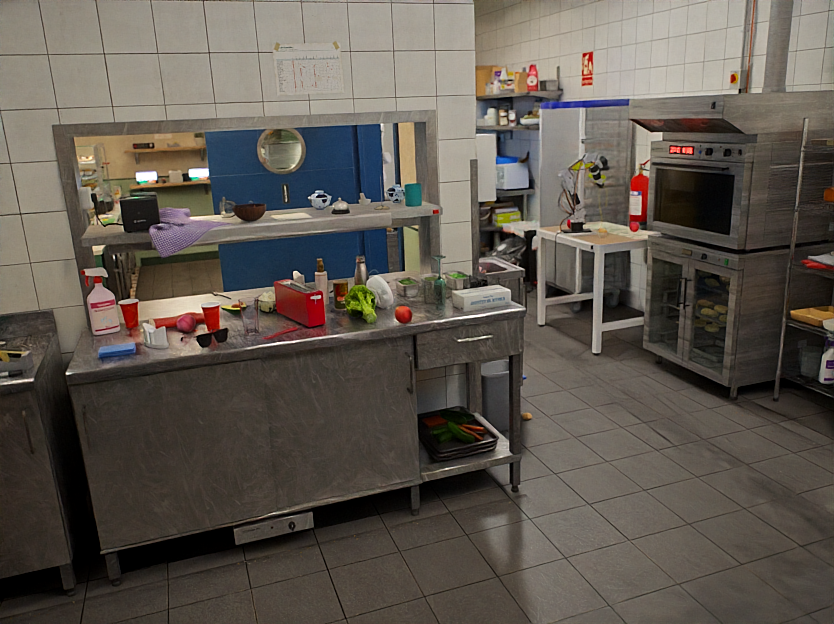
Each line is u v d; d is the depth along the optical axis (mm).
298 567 2782
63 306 2925
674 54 5239
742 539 2845
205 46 2865
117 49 2761
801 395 4196
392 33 3109
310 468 2874
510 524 3012
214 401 2644
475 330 2951
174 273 8299
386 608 2531
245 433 2718
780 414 3957
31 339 2841
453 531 2978
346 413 2868
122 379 2509
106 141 8305
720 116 3607
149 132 2862
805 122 3685
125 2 2731
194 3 2813
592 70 6246
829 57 4039
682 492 3205
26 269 2843
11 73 2661
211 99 2922
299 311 2869
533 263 6926
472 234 3481
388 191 3351
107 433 2538
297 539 2966
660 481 3306
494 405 3814
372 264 5249
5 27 2619
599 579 2640
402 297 3246
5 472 2451
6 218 2774
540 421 3989
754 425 3834
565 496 3211
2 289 2831
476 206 3451
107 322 2850
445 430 3286
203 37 2854
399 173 4064
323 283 3151
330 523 3074
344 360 2807
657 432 3795
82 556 2909
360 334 2764
